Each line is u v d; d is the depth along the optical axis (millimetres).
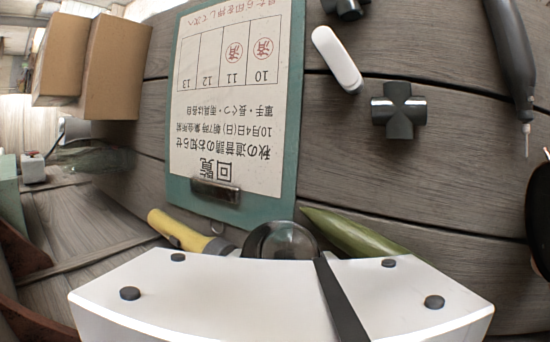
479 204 171
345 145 237
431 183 197
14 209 212
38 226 312
